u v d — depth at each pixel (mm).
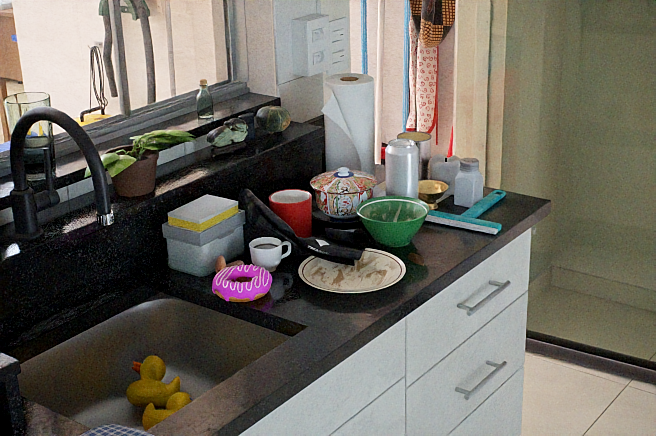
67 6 4723
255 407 1448
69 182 1855
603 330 3496
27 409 1452
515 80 3263
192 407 1446
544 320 3574
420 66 3569
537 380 3206
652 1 3278
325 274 1830
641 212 3531
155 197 1866
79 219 1770
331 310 1712
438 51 3587
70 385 1720
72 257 1741
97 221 1565
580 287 3757
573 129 3584
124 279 1846
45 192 1719
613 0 3353
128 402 1795
